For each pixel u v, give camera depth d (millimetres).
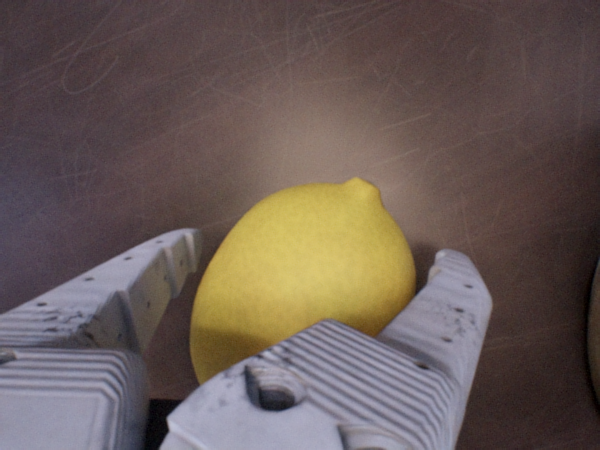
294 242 79
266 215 87
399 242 88
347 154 129
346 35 129
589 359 118
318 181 130
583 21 120
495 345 124
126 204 139
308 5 130
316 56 130
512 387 124
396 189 127
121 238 139
